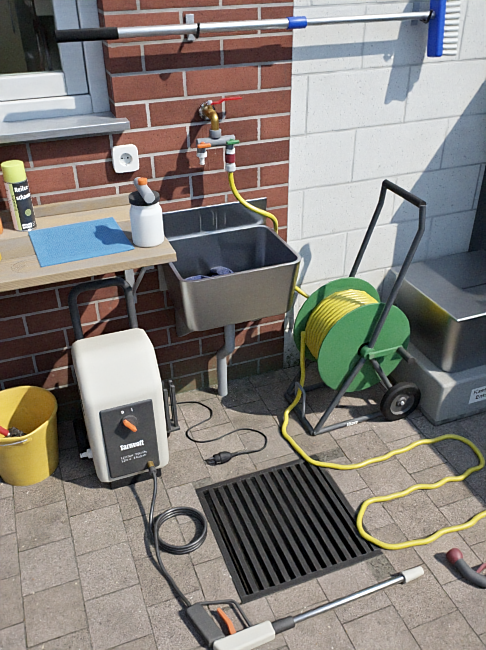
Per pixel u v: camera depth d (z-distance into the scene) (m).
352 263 2.530
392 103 2.223
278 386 2.586
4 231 1.864
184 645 1.651
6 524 1.996
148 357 1.940
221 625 1.697
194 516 2.003
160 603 1.756
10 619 1.719
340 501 2.069
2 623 1.709
